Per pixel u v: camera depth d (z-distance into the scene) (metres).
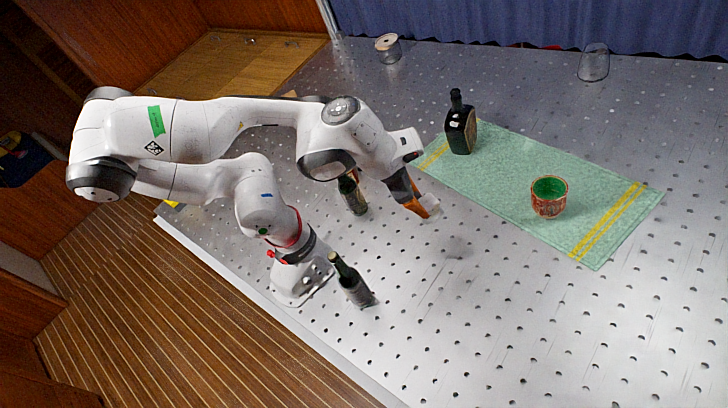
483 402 0.796
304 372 1.929
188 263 2.714
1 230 3.129
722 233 0.838
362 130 0.654
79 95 4.829
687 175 0.946
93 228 3.419
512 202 1.064
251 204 0.839
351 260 1.132
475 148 1.234
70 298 2.920
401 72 1.652
